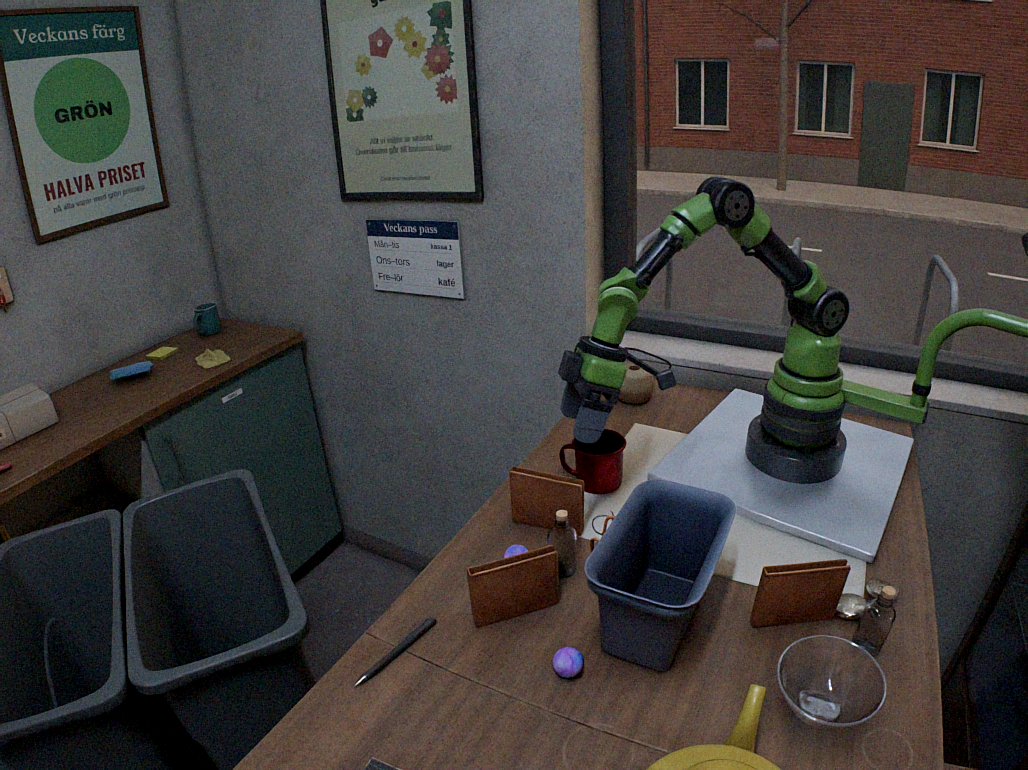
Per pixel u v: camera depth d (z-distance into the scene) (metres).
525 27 1.186
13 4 1.205
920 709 0.545
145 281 1.784
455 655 0.699
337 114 1.499
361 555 2.222
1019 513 1.054
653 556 0.799
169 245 1.840
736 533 0.865
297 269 1.815
